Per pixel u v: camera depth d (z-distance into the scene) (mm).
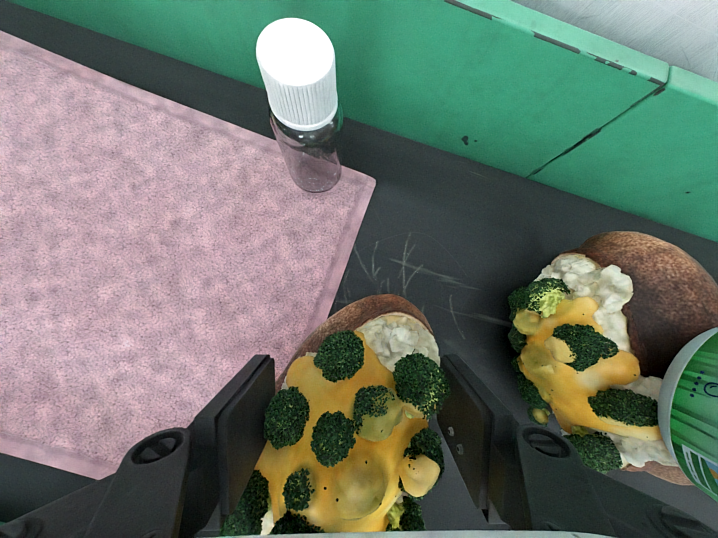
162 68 177
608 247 132
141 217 159
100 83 167
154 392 147
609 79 120
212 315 156
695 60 297
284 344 157
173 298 155
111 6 158
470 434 74
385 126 190
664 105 124
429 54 131
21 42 165
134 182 161
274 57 91
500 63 126
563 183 196
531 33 111
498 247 186
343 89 168
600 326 119
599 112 136
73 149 160
